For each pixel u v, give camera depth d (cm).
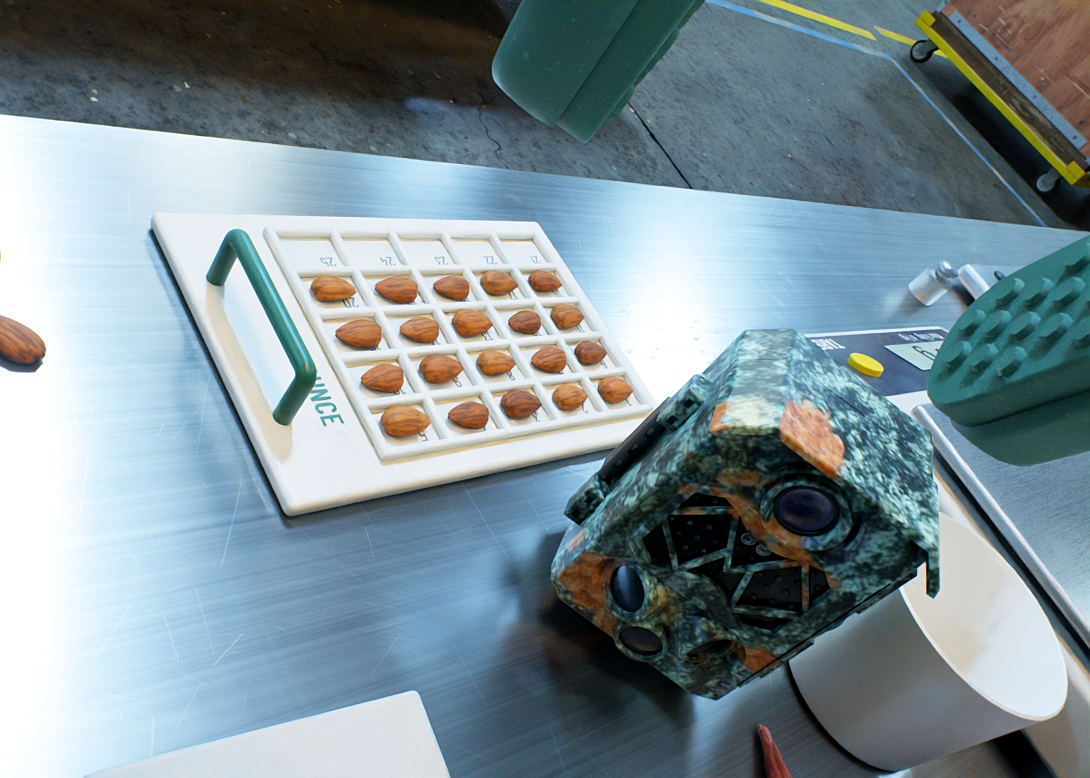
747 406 32.3
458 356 45.6
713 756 40.0
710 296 64.2
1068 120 507.1
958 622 48.2
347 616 35.1
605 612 39.3
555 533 43.2
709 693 39.9
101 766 27.9
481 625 38.0
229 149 47.8
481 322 47.2
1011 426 9.0
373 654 34.7
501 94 272.1
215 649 31.8
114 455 34.2
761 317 66.1
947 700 39.9
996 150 539.4
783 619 37.0
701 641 37.4
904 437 35.4
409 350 43.7
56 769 27.2
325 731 25.8
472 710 35.4
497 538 41.2
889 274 83.3
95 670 29.4
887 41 565.8
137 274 39.9
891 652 40.9
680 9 7.2
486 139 252.1
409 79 250.6
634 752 38.0
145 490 34.0
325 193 49.6
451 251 50.3
